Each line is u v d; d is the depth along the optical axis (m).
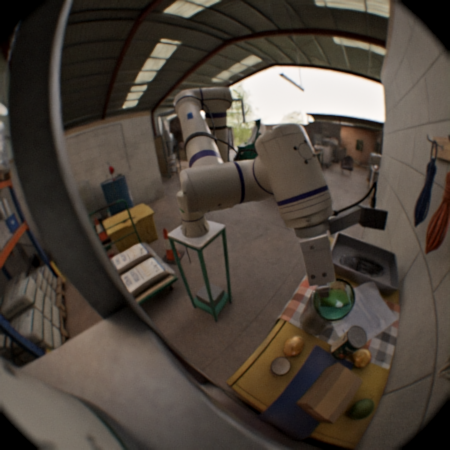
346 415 0.132
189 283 1.941
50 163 0.053
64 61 2.219
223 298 1.544
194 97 0.533
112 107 8.772
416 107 0.266
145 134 3.759
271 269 2.001
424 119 0.226
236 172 0.324
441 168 0.179
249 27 3.614
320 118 8.755
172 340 1.299
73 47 1.806
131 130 3.443
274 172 0.248
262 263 2.116
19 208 1.170
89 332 0.085
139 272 1.596
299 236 0.267
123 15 1.681
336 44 2.949
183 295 1.785
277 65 7.484
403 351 0.172
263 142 0.244
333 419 0.118
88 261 0.086
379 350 0.247
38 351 0.529
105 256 0.083
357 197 3.688
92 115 8.119
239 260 2.219
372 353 0.252
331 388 0.187
